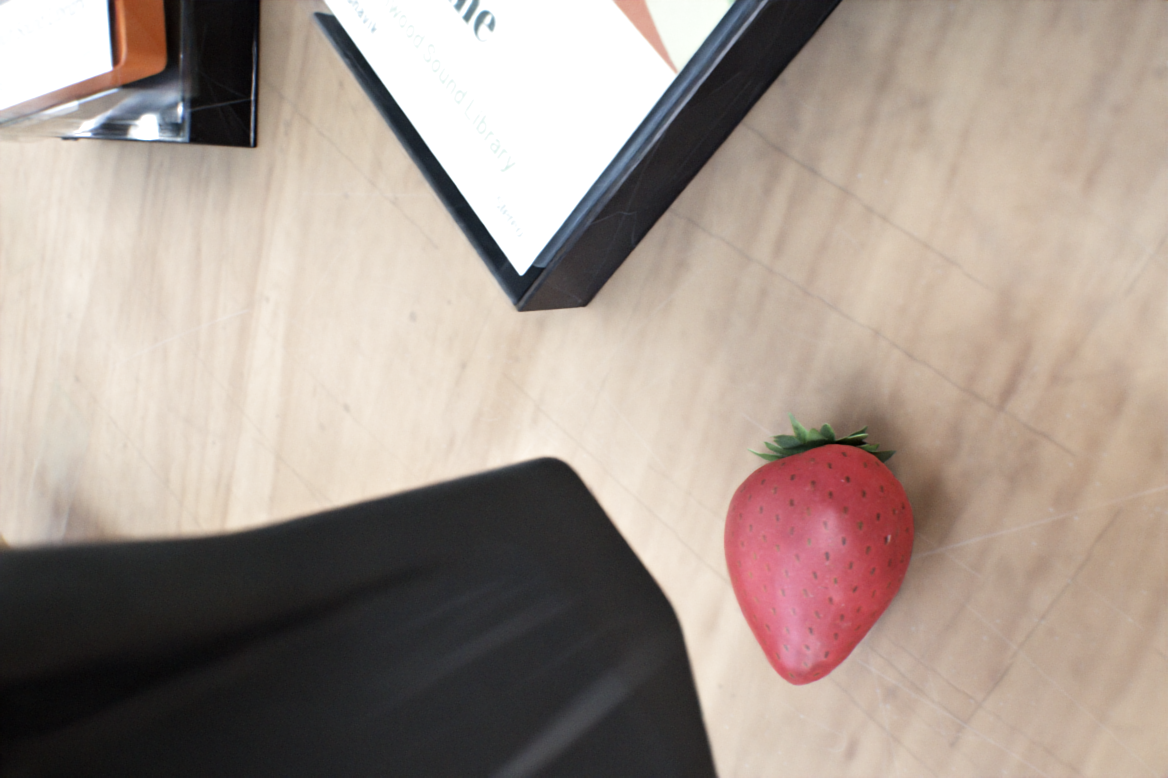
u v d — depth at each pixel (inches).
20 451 11.79
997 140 5.10
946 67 5.22
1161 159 4.67
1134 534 4.87
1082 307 4.93
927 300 5.38
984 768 5.40
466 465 7.49
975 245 5.21
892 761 5.71
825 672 4.95
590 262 6.25
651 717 2.00
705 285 6.17
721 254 6.09
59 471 11.25
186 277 9.43
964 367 5.29
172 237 9.52
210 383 9.34
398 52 6.69
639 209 6.07
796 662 4.93
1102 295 4.87
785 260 5.85
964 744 5.45
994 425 5.23
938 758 5.55
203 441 9.49
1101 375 4.90
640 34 5.57
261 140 8.60
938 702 5.52
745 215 5.97
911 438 5.49
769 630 4.98
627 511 6.66
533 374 7.03
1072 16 4.84
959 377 5.31
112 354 10.35
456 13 6.36
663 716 2.04
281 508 8.86
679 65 5.44
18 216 11.34
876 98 5.45
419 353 7.68
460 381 7.45
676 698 2.13
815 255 5.73
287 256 8.52
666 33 5.48
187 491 9.73
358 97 7.85
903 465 5.53
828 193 5.66
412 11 6.58
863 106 5.50
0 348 11.88
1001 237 5.13
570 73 5.87
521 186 6.16
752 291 5.99
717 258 6.11
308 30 8.13
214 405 9.33
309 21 8.11
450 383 7.51
